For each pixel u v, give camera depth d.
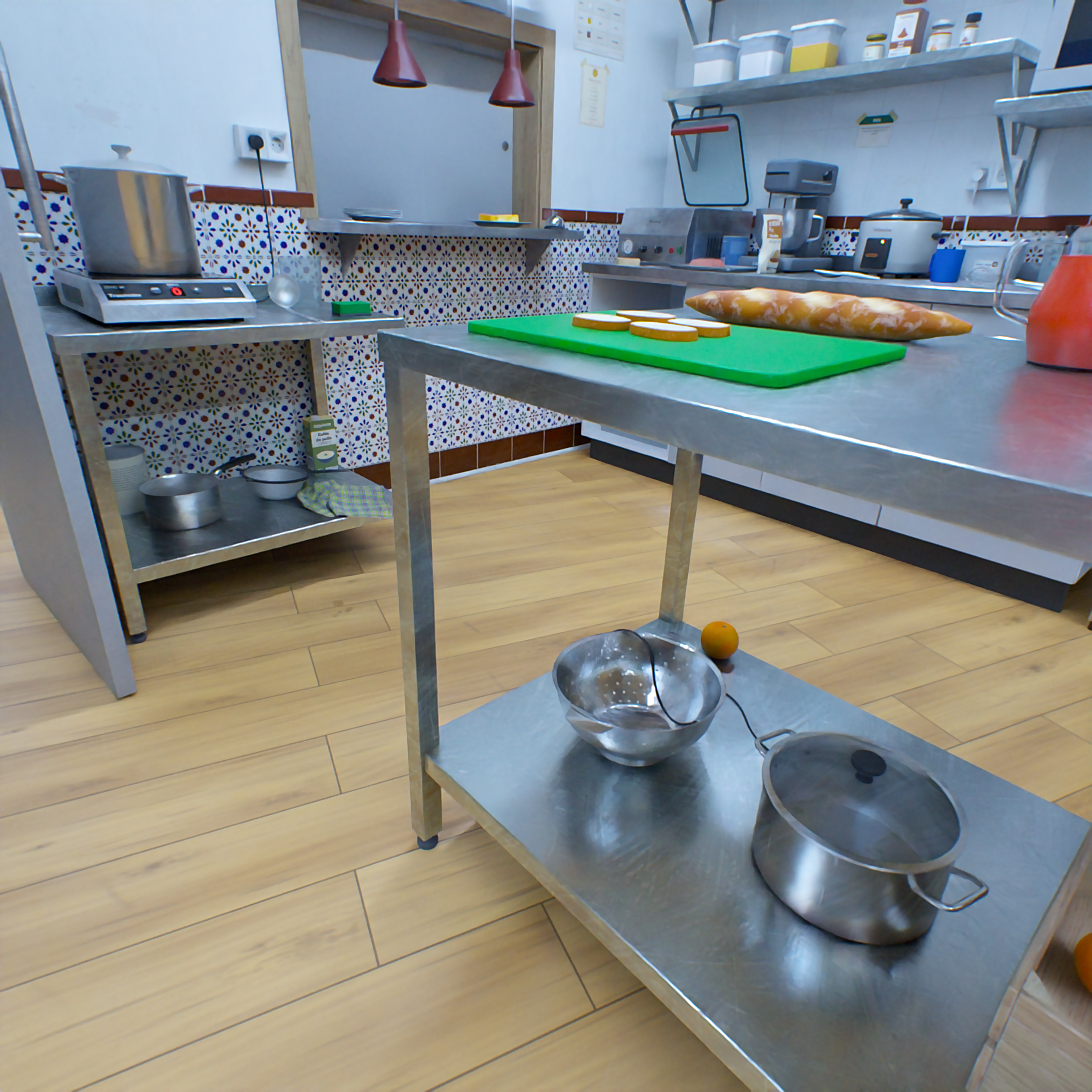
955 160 2.510
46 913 1.119
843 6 2.650
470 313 2.866
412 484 0.961
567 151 2.943
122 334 1.567
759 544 2.526
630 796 1.074
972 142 2.462
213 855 1.222
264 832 1.270
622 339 0.804
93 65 1.866
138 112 1.955
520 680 1.715
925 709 1.668
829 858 0.839
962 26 2.409
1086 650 1.939
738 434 0.543
